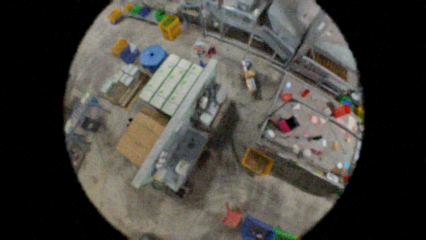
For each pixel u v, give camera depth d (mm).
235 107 3761
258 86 3950
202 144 2625
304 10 3343
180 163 2522
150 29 4788
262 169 3055
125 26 4930
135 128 2807
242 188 3129
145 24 4894
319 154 2576
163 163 2272
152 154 2157
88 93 3020
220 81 4021
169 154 2318
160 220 2913
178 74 2786
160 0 4039
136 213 2952
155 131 2782
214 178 3212
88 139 3531
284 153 2685
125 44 4235
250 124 3606
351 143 2686
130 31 4811
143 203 3033
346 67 3461
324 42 3916
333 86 3581
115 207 2975
